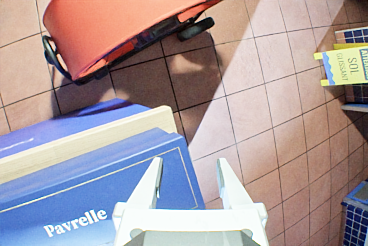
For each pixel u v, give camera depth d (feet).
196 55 4.658
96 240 1.037
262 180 5.483
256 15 5.056
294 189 5.918
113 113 2.211
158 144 1.117
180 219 0.335
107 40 1.972
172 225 0.325
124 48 3.830
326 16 5.893
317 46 5.799
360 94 5.862
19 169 1.242
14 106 3.593
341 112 6.372
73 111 3.848
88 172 1.008
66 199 0.978
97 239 1.038
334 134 6.325
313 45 5.740
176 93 4.589
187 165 1.163
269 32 5.207
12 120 3.596
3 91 3.494
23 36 3.533
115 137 1.438
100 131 1.405
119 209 0.406
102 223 1.042
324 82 5.820
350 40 5.647
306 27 5.616
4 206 0.871
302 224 6.246
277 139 5.522
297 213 6.090
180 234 0.241
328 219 6.743
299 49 5.564
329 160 6.353
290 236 6.122
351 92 6.154
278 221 5.850
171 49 4.481
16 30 3.471
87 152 1.377
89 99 4.061
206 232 0.243
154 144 1.133
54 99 3.847
